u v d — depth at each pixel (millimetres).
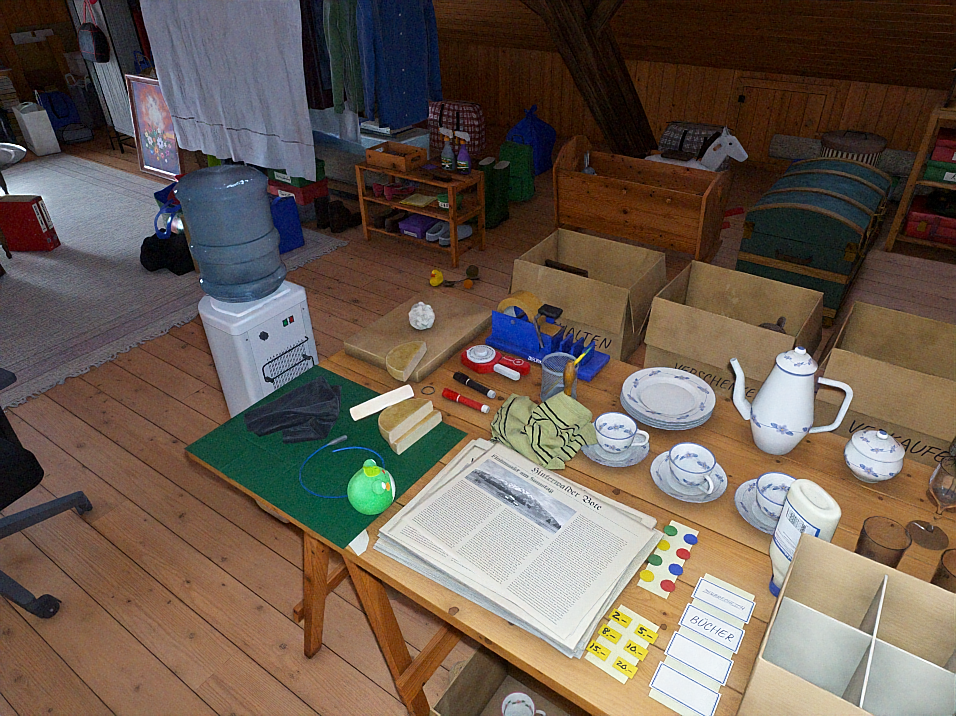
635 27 4670
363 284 3611
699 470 1270
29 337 3196
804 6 3749
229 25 3731
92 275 3748
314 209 4371
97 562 2072
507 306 1617
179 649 1819
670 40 4706
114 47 4990
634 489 1257
